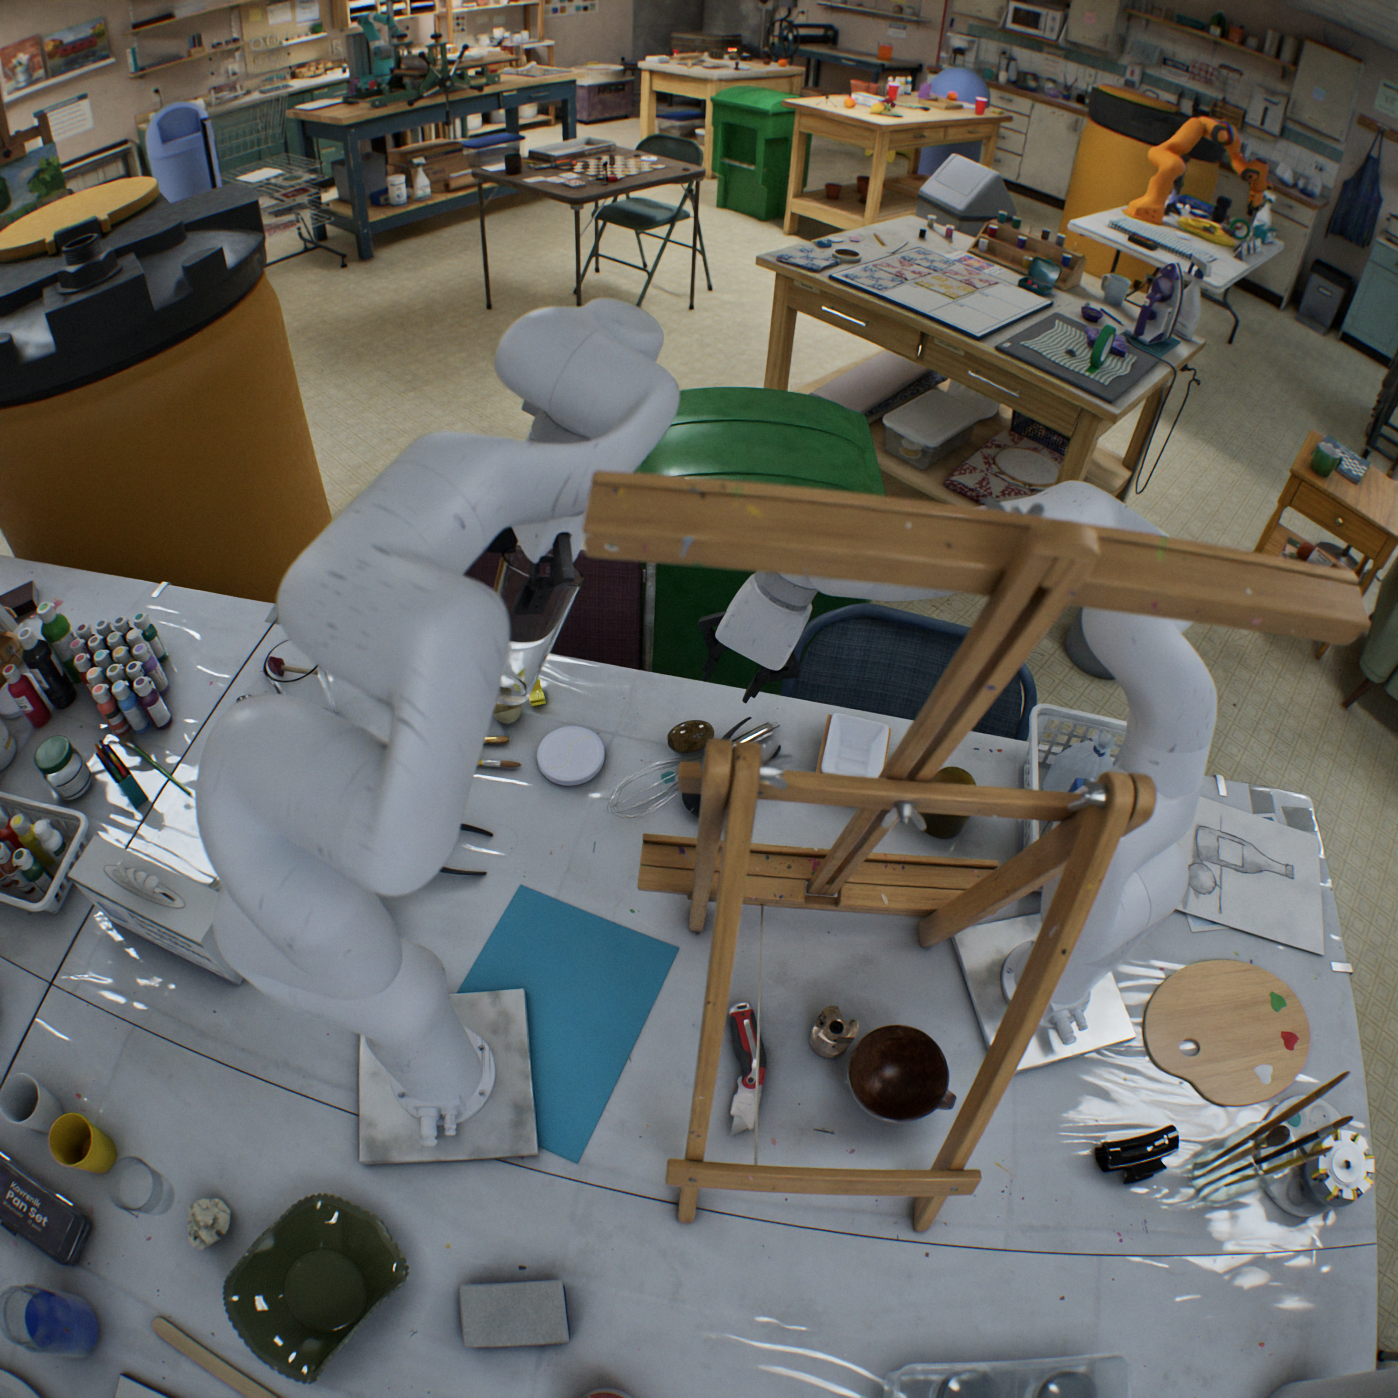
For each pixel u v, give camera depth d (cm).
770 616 109.6
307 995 69.0
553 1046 97.2
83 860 94.8
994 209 355.0
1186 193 427.7
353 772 47.8
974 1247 82.4
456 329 378.5
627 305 67.8
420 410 327.1
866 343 383.1
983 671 50.8
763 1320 76.7
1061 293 247.5
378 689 46.4
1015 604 42.1
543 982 102.7
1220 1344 70.5
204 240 168.3
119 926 102.1
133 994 95.9
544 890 111.4
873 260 250.2
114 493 171.9
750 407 175.1
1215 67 471.3
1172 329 225.3
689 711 133.0
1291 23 404.7
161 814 114.8
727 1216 84.7
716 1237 83.0
